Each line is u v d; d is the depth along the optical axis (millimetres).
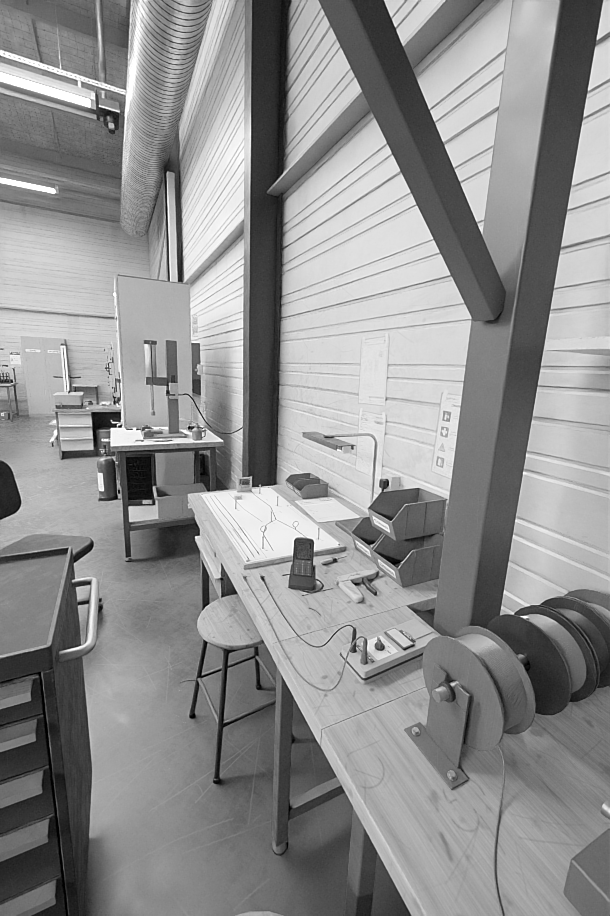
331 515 1841
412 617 1105
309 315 2371
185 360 3738
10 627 799
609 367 965
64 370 6894
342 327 2042
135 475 3217
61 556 1092
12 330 9740
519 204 817
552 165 797
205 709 1717
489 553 975
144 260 10654
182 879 1153
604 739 757
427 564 1281
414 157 708
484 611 1016
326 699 818
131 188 6446
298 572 1229
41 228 9573
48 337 10084
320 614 1095
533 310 861
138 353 3551
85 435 5888
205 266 4605
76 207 9780
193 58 3716
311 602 1155
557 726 780
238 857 1209
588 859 508
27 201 9359
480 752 719
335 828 1295
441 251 822
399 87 654
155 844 1233
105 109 6067
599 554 1003
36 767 766
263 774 1455
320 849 1237
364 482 1941
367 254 1813
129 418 3632
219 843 1242
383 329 1744
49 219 9603
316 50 2122
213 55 3914
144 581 2693
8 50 6495
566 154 807
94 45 6407
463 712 663
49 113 7879
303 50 2265
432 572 1300
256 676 1807
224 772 1456
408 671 905
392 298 1671
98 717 1658
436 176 720
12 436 7364
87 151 9032
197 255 5144
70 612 1003
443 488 1479
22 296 9686
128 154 5555
